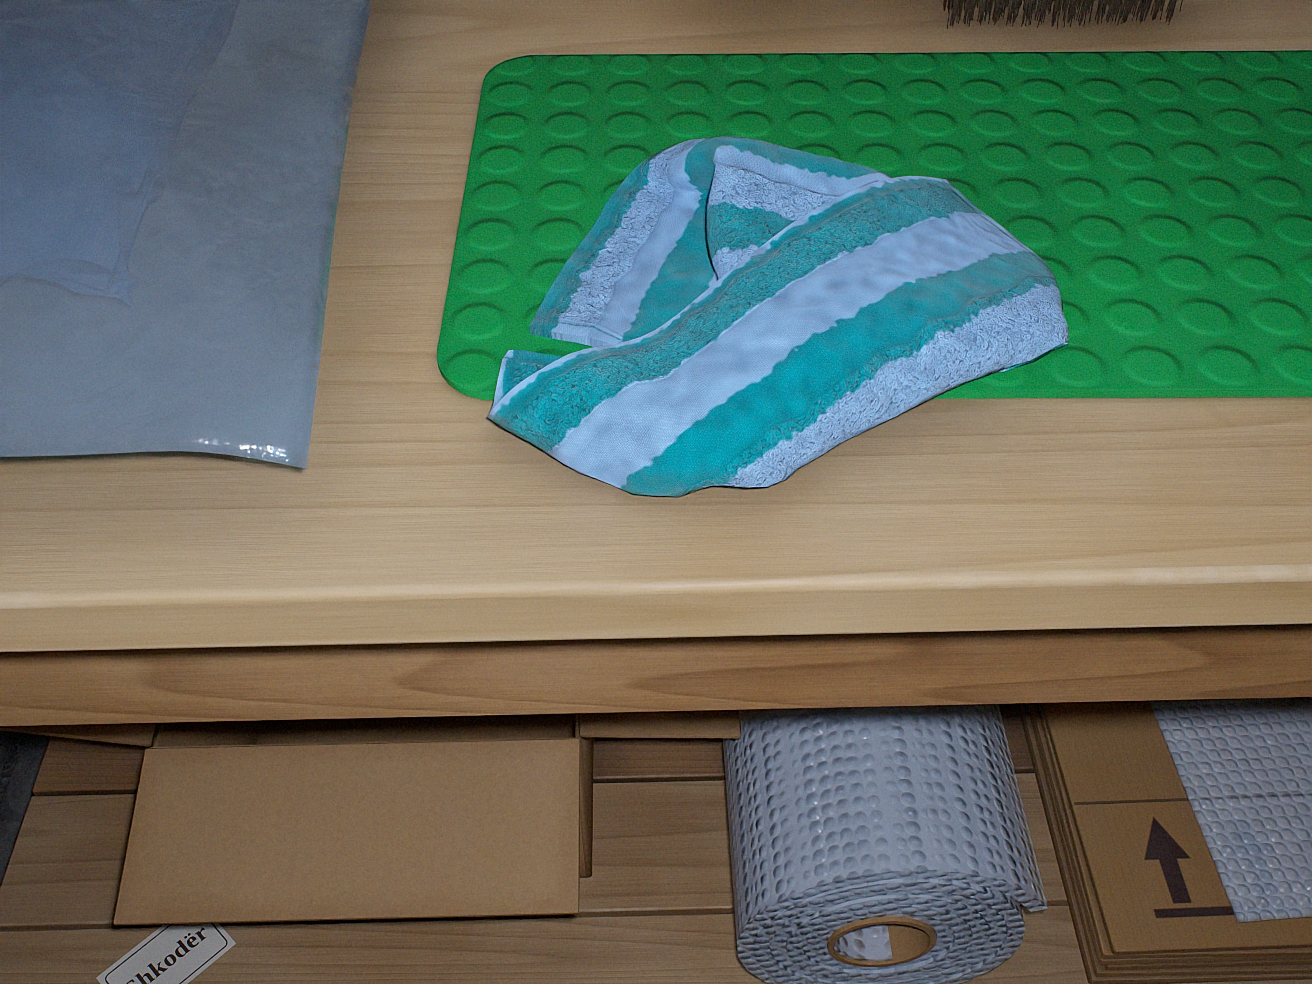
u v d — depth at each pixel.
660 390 0.436
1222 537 0.429
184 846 0.849
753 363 0.432
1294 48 0.650
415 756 0.881
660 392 0.435
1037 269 0.492
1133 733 1.057
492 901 0.831
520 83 0.623
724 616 0.427
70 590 0.415
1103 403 0.473
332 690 0.541
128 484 0.447
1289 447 0.457
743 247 0.487
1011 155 0.578
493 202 0.555
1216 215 0.546
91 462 0.455
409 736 1.128
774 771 0.908
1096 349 0.488
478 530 0.432
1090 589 0.421
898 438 0.461
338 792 0.868
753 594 0.419
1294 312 0.502
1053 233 0.538
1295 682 0.553
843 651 0.529
